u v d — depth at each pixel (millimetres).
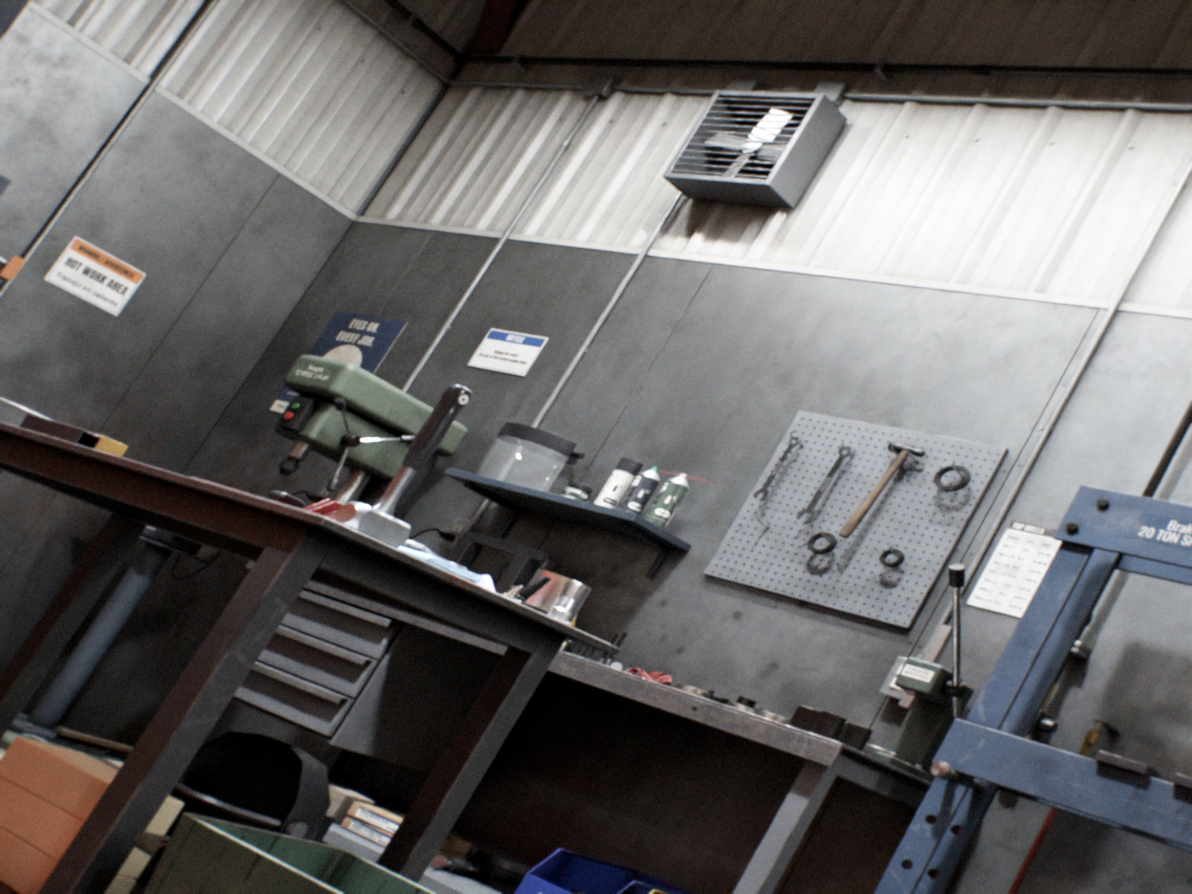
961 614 3978
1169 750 3556
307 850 1996
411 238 5842
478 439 5143
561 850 3573
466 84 6135
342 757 4672
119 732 5293
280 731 4934
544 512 4781
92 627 5244
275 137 5745
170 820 2116
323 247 6002
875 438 4350
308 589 4390
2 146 5029
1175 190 4264
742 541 4399
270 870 1736
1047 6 4871
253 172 5700
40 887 2011
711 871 3967
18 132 5054
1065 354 4205
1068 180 4504
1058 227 4444
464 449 5152
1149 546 3373
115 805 1954
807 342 4663
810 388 4572
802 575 4246
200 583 5468
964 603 3989
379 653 3973
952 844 3414
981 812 3417
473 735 2379
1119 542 3411
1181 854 3433
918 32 5098
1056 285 4350
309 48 5752
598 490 4779
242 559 5422
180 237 5561
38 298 5248
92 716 5402
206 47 5461
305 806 2288
